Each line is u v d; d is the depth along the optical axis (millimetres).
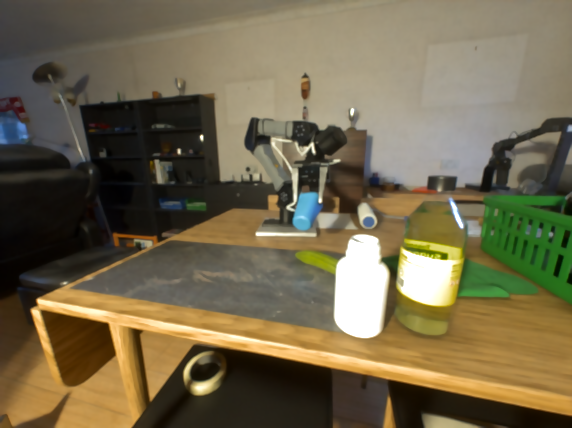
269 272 513
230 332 336
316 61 2192
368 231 803
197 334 346
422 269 302
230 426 472
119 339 483
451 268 290
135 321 373
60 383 478
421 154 2168
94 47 2705
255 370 594
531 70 1839
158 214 2820
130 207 2883
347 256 322
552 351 296
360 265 306
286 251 631
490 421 473
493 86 1920
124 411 925
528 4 1753
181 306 398
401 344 310
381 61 2067
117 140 2939
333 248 651
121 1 1997
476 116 1997
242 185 2295
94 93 2872
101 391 1007
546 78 1829
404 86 2071
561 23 1735
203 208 2658
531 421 472
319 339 321
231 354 646
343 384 1026
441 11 1885
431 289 301
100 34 2505
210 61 2433
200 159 2720
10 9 2083
